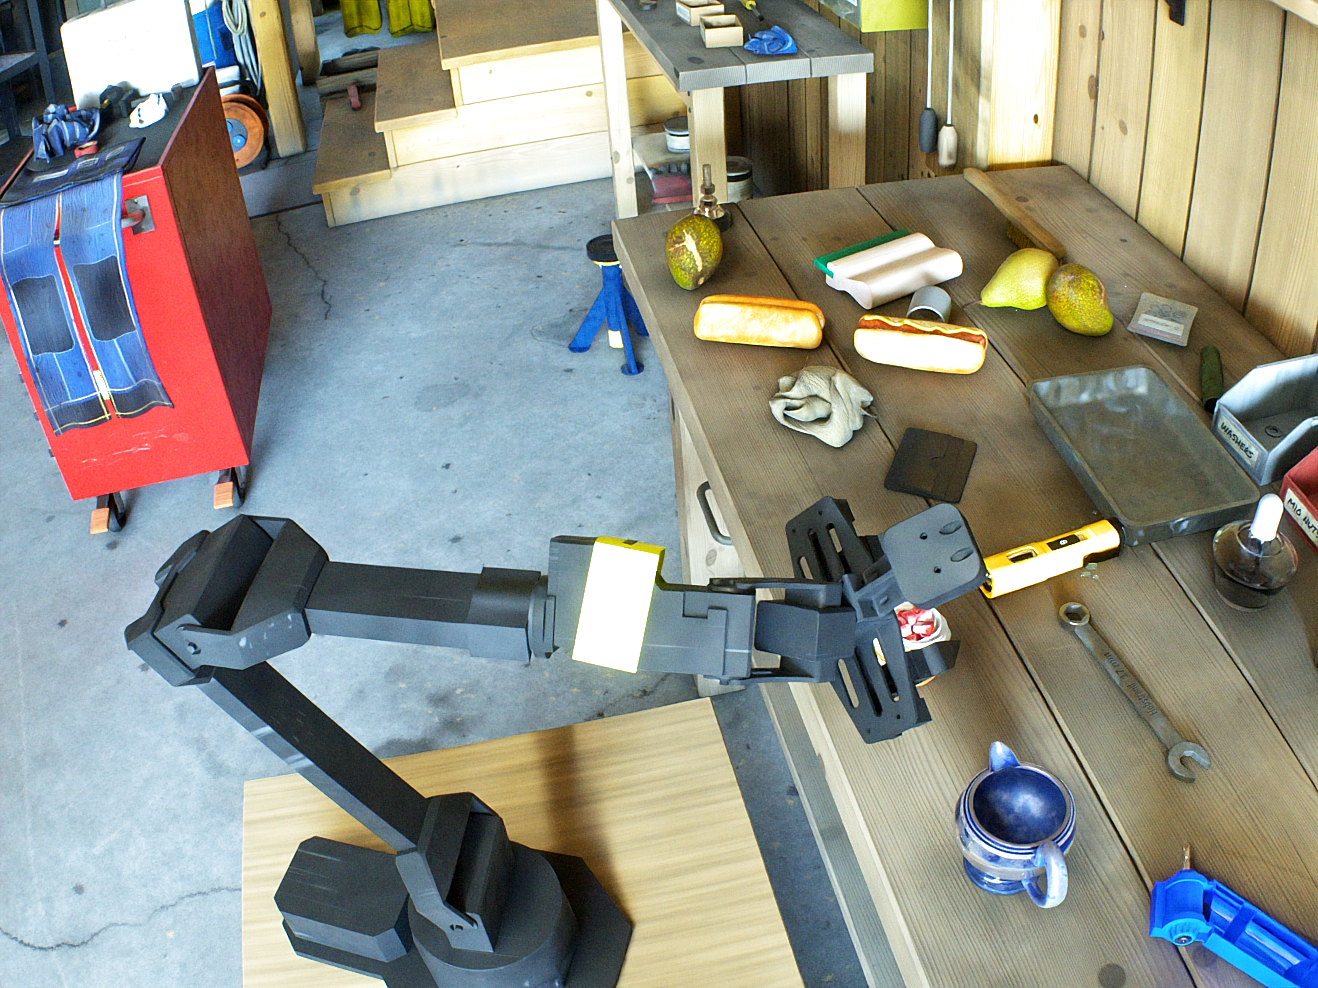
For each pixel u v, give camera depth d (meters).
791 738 1.612
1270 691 0.861
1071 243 1.490
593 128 3.741
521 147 3.730
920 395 1.228
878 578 0.627
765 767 1.910
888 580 0.626
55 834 1.845
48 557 2.483
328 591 0.633
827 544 0.702
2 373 3.231
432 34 5.625
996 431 1.169
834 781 0.876
